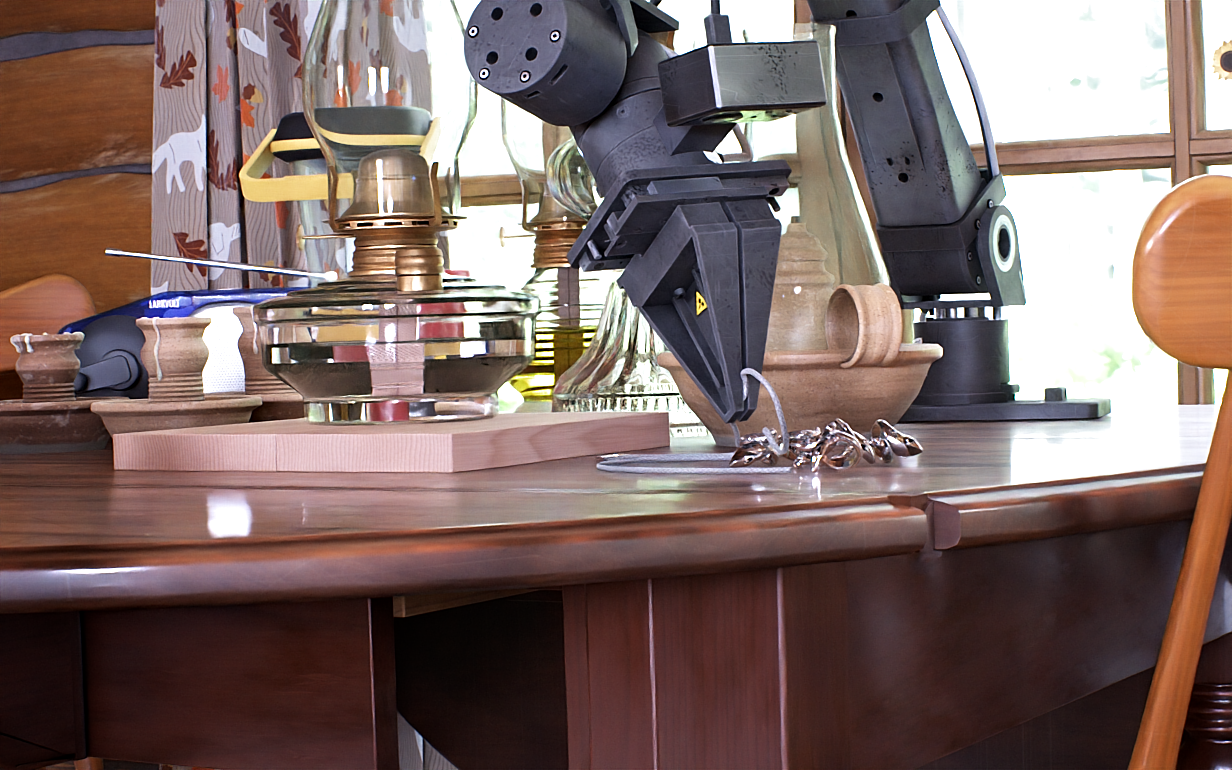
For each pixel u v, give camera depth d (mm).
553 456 1362
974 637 1293
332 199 1430
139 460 1386
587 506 1033
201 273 2241
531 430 1344
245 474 1321
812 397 1402
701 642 1112
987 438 1440
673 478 1185
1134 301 1032
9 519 1058
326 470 1321
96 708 1327
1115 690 1820
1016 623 1343
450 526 958
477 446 1300
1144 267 1024
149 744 1309
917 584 1232
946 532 1043
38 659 1293
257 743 1272
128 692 1315
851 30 1562
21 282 2465
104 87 2401
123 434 1392
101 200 2411
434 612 2120
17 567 915
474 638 2101
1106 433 1451
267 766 1270
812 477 1161
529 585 955
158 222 2263
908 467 1209
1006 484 1076
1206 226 1020
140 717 1311
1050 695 1385
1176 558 1576
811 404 1404
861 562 1178
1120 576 1485
